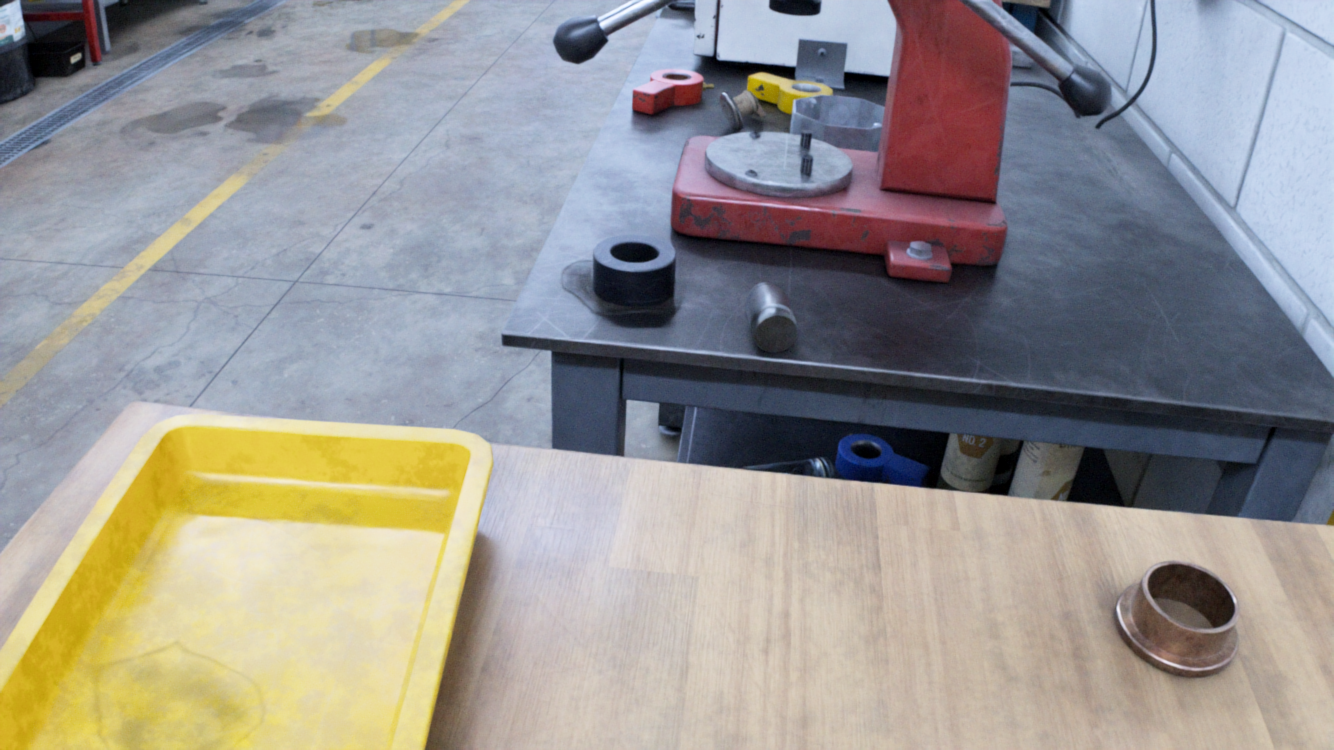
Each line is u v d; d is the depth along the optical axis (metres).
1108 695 0.376
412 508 0.445
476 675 0.374
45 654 0.339
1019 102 1.231
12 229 2.646
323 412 1.988
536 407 2.038
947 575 0.431
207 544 0.417
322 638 0.379
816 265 0.808
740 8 1.211
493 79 3.853
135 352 2.138
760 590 0.419
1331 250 0.773
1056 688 0.379
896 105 0.804
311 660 0.369
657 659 0.386
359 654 0.374
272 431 0.443
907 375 0.682
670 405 1.937
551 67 4.015
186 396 2.009
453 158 3.140
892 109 0.809
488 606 0.404
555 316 0.720
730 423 1.179
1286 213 0.854
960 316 0.751
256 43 4.266
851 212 0.809
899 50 0.787
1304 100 0.824
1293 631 0.404
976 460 1.005
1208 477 0.977
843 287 0.779
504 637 0.391
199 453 0.449
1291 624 0.408
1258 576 0.434
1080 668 0.387
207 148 3.175
